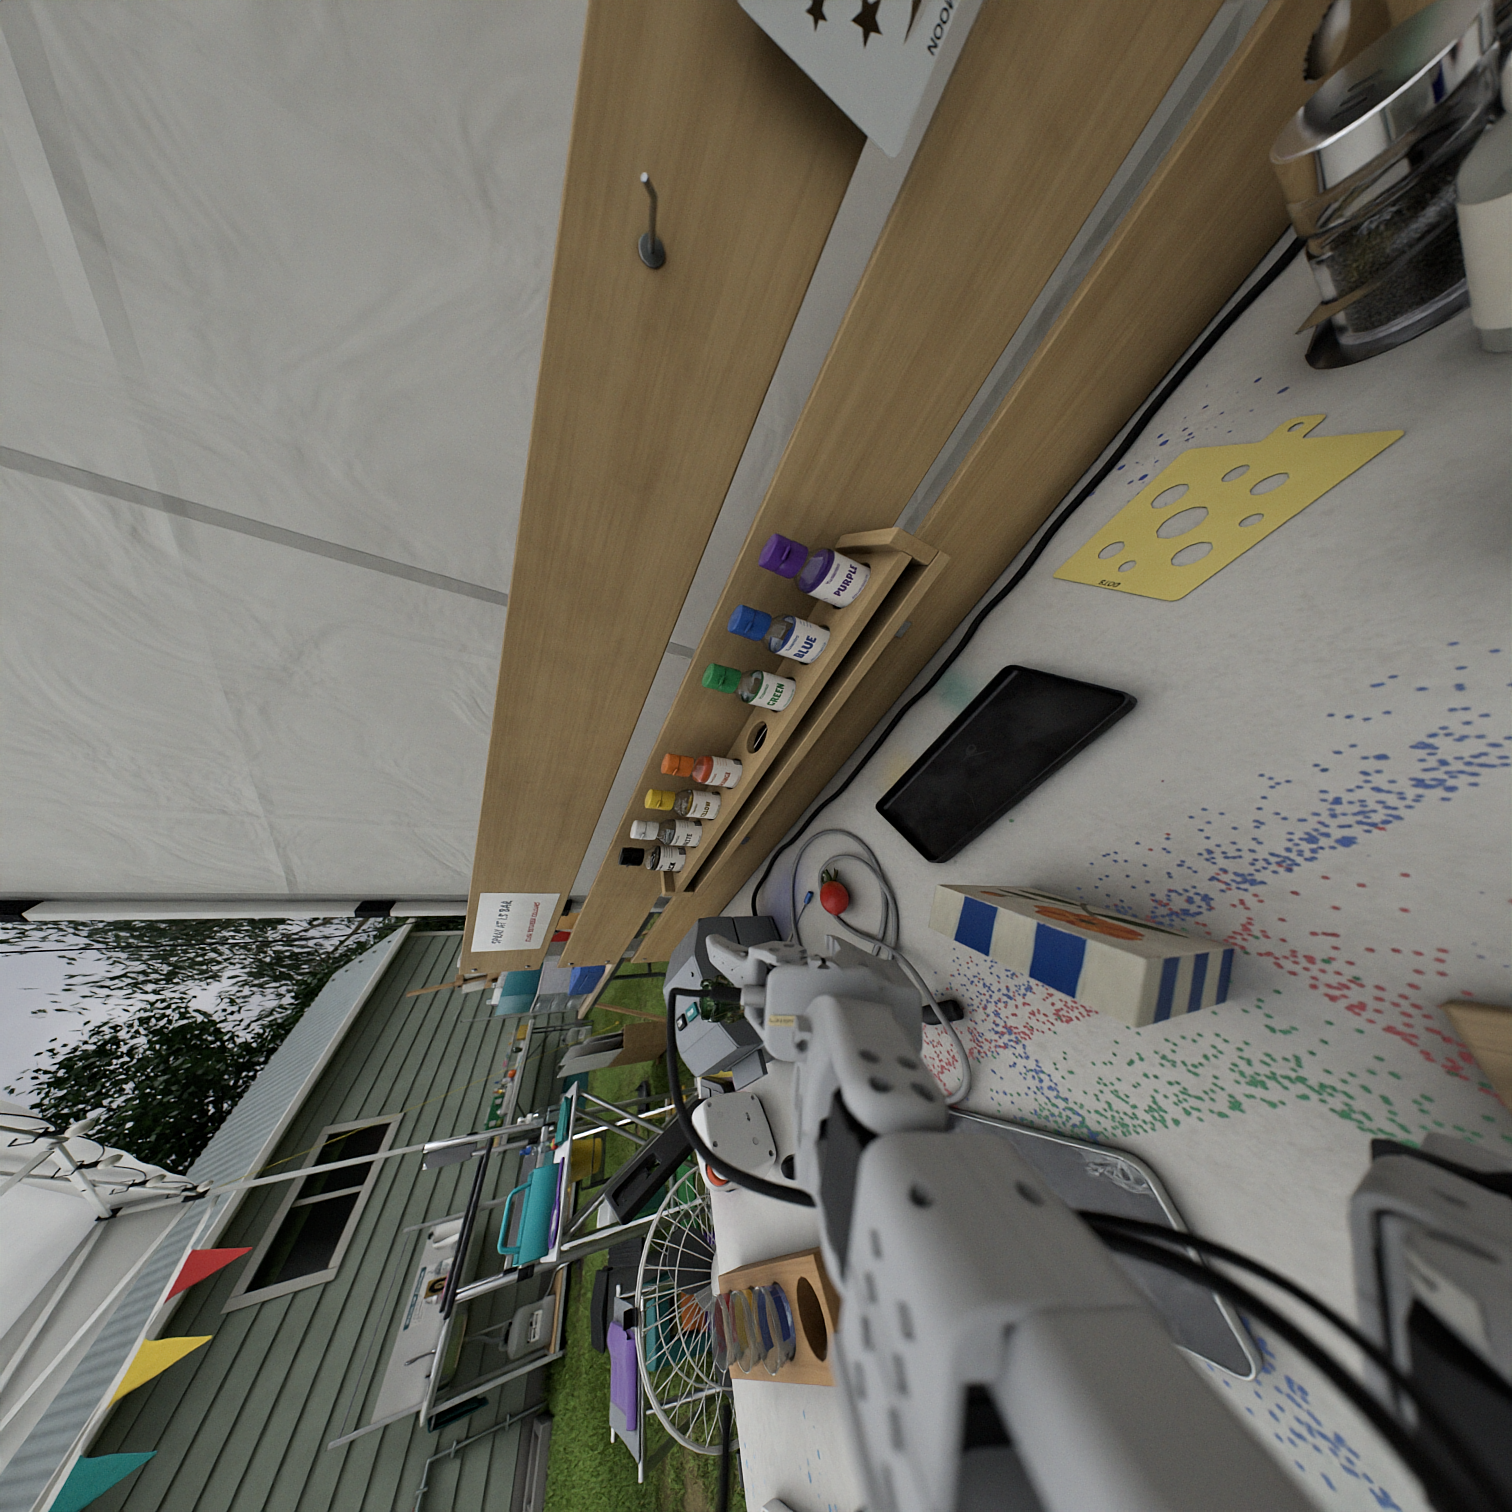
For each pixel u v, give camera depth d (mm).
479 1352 2740
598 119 155
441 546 386
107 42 209
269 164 241
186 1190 1645
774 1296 301
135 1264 1540
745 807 385
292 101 230
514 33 231
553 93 245
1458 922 133
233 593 375
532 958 606
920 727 371
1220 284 234
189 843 548
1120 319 235
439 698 489
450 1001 4587
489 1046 4322
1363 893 150
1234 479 217
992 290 214
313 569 376
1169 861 199
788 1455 292
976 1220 62
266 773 504
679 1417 1469
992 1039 247
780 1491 290
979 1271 55
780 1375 288
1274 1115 154
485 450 347
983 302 217
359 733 496
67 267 248
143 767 465
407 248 271
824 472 254
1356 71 132
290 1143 3281
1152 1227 81
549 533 244
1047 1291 53
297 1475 2239
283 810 546
